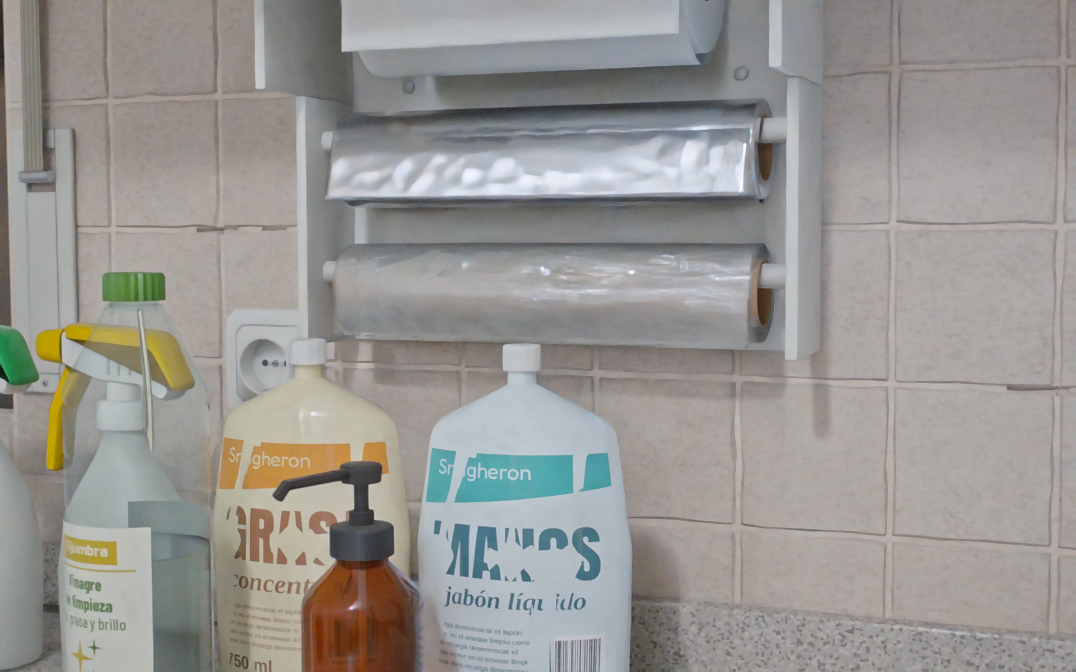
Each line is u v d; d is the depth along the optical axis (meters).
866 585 0.946
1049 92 0.888
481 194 0.933
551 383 1.017
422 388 1.054
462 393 1.045
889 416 0.937
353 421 0.890
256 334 1.080
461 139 0.947
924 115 0.916
